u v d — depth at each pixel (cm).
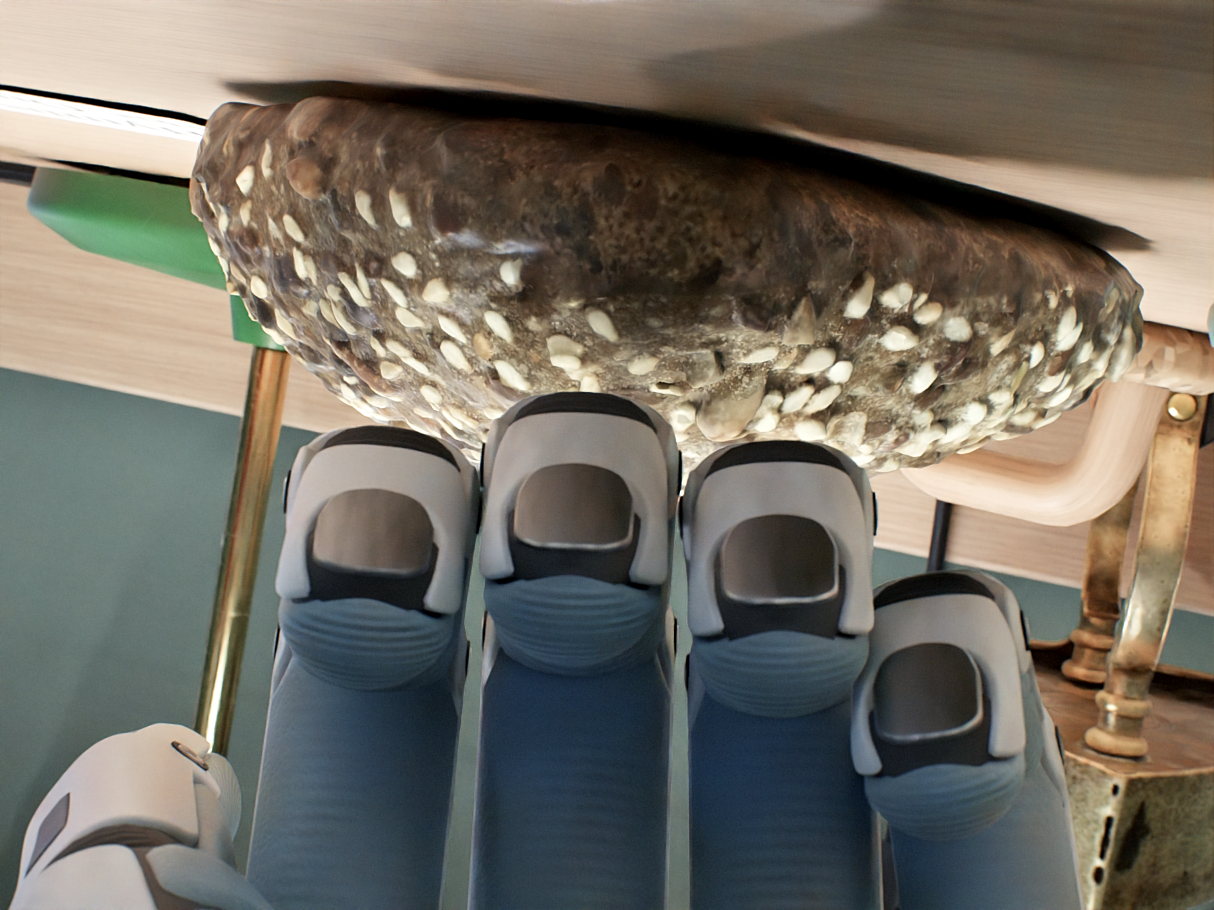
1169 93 13.8
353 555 15.3
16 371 101.6
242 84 26.1
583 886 18.2
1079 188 21.0
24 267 97.5
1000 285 22.8
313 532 15.7
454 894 92.9
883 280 21.7
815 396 22.1
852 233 21.4
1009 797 14.9
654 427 17.4
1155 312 43.8
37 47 25.9
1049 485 50.7
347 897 17.9
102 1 19.4
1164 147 16.6
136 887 14.8
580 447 16.4
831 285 21.3
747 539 15.3
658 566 15.6
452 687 19.3
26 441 101.4
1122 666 61.4
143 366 95.1
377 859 18.0
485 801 18.9
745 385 21.7
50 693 100.8
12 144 62.5
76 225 67.8
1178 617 81.7
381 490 16.0
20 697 101.4
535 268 21.0
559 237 20.8
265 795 18.6
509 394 22.1
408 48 18.9
